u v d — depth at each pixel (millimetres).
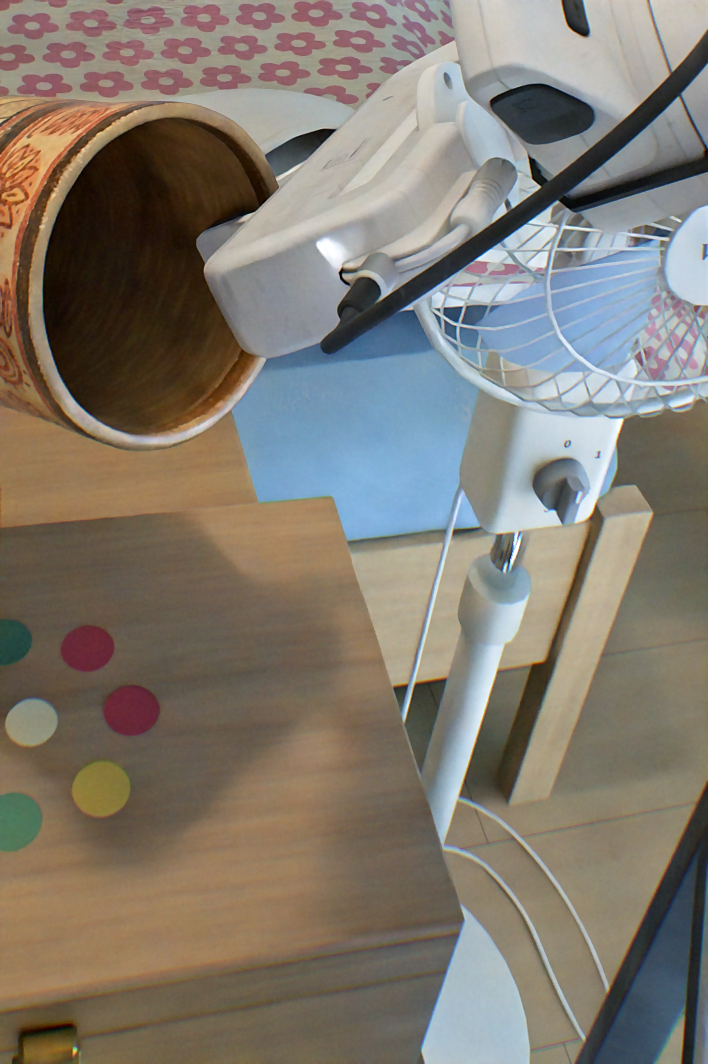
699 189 415
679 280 641
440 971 506
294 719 548
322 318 405
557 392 737
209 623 582
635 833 1453
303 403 1193
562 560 1261
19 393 454
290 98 1281
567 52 389
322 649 577
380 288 374
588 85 389
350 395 1207
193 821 508
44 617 576
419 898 492
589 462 833
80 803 509
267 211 444
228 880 491
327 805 518
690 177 410
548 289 630
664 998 770
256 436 1159
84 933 470
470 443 861
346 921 483
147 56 1594
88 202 583
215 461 861
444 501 1184
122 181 562
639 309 1307
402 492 1168
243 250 411
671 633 1678
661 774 1514
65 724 536
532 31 382
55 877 485
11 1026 460
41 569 597
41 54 1573
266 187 504
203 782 521
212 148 506
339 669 569
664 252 630
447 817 1054
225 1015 488
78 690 549
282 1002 492
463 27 386
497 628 919
